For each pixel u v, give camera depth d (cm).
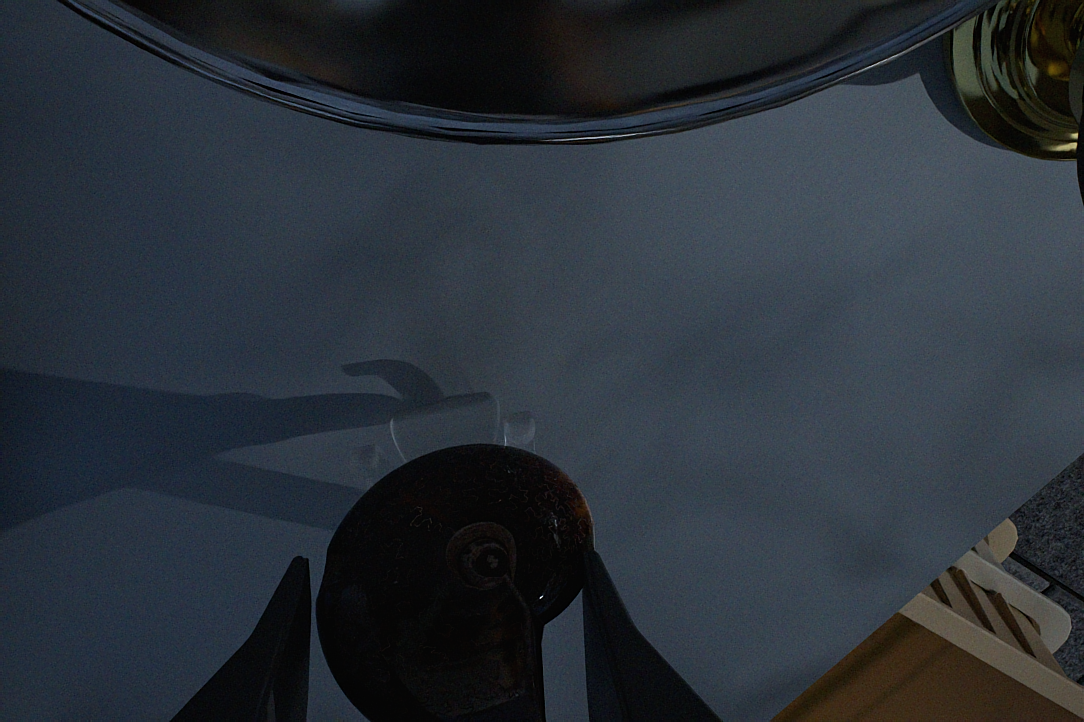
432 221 28.1
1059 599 110.8
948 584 64.0
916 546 34.5
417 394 30.5
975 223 29.3
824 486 33.1
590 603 25.8
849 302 30.2
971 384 31.8
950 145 28.2
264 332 29.3
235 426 30.6
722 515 33.4
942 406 32.1
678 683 23.2
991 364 31.5
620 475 32.4
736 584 34.7
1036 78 26.3
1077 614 112.0
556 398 30.9
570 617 34.8
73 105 26.0
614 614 25.0
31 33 25.2
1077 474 103.4
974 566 66.1
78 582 32.7
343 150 27.1
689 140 27.6
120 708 35.2
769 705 37.4
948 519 34.1
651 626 35.3
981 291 30.4
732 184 28.3
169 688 35.0
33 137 26.3
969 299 30.4
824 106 27.5
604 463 32.1
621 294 29.5
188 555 32.5
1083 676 117.3
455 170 27.5
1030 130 27.6
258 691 22.9
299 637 25.7
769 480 32.9
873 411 32.0
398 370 30.1
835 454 32.6
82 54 25.5
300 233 28.0
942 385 31.7
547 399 30.9
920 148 28.2
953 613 57.8
